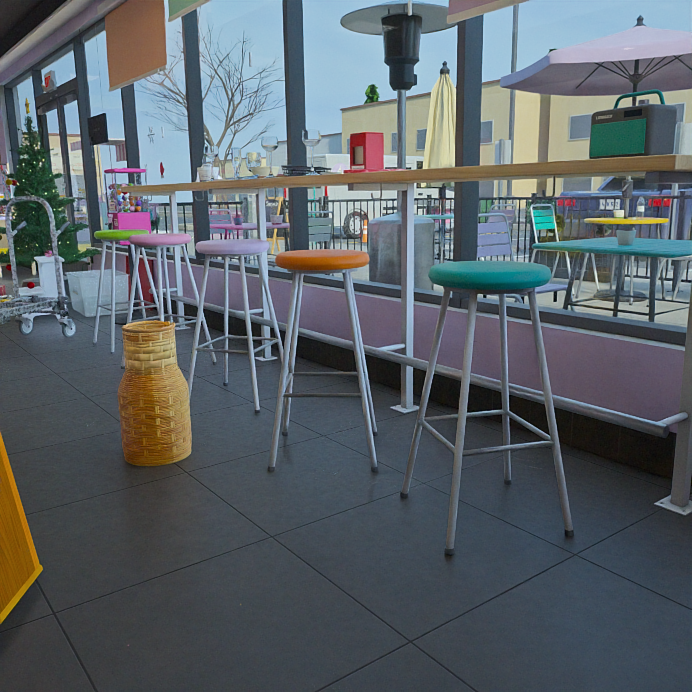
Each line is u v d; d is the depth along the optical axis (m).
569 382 2.605
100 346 4.546
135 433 2.477
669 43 4.831
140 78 5.378
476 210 3.069
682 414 2.028
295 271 2.374
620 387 2.433
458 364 3.073
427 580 1.732
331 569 1.790
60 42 7.210
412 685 1.363
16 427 2.948
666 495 2.195
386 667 1.416
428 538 1.944
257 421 2.979
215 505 2.172
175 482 2.353
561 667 1.408
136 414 2.456
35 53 7.975
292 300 2.382
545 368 1.887
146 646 1.493
